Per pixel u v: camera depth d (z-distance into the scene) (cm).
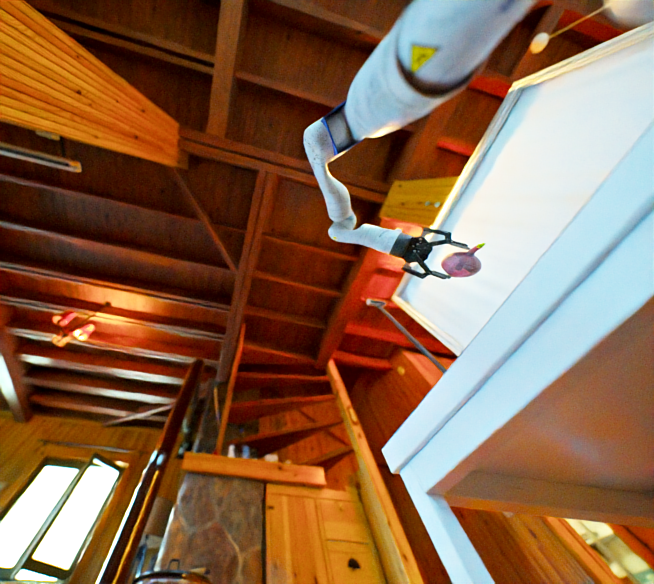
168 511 240.4
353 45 158.9
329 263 236.8
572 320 20.1
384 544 135.4
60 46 68.1
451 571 24.8
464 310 79.7
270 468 162.6
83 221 215.4
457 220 90.7
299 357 264.8
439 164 196.5
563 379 20.3
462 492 30.9
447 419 28.7
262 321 269.1
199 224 199.7
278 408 231.6
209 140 163.5
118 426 328.8
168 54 155.7
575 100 62.4
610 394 26.8
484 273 75.7
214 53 163.4
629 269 17.7
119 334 276.1
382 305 93.9
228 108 155.6
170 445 130.3
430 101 17.3
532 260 63.7
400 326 77.6
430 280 97.5
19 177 184.8
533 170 68.4
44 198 205.9
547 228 61.9
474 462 26.4
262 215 187.2
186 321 263.2
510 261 69.0
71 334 216.1
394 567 125.5
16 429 297.8
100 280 224.8
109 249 227.9
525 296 23.1
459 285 83.6
